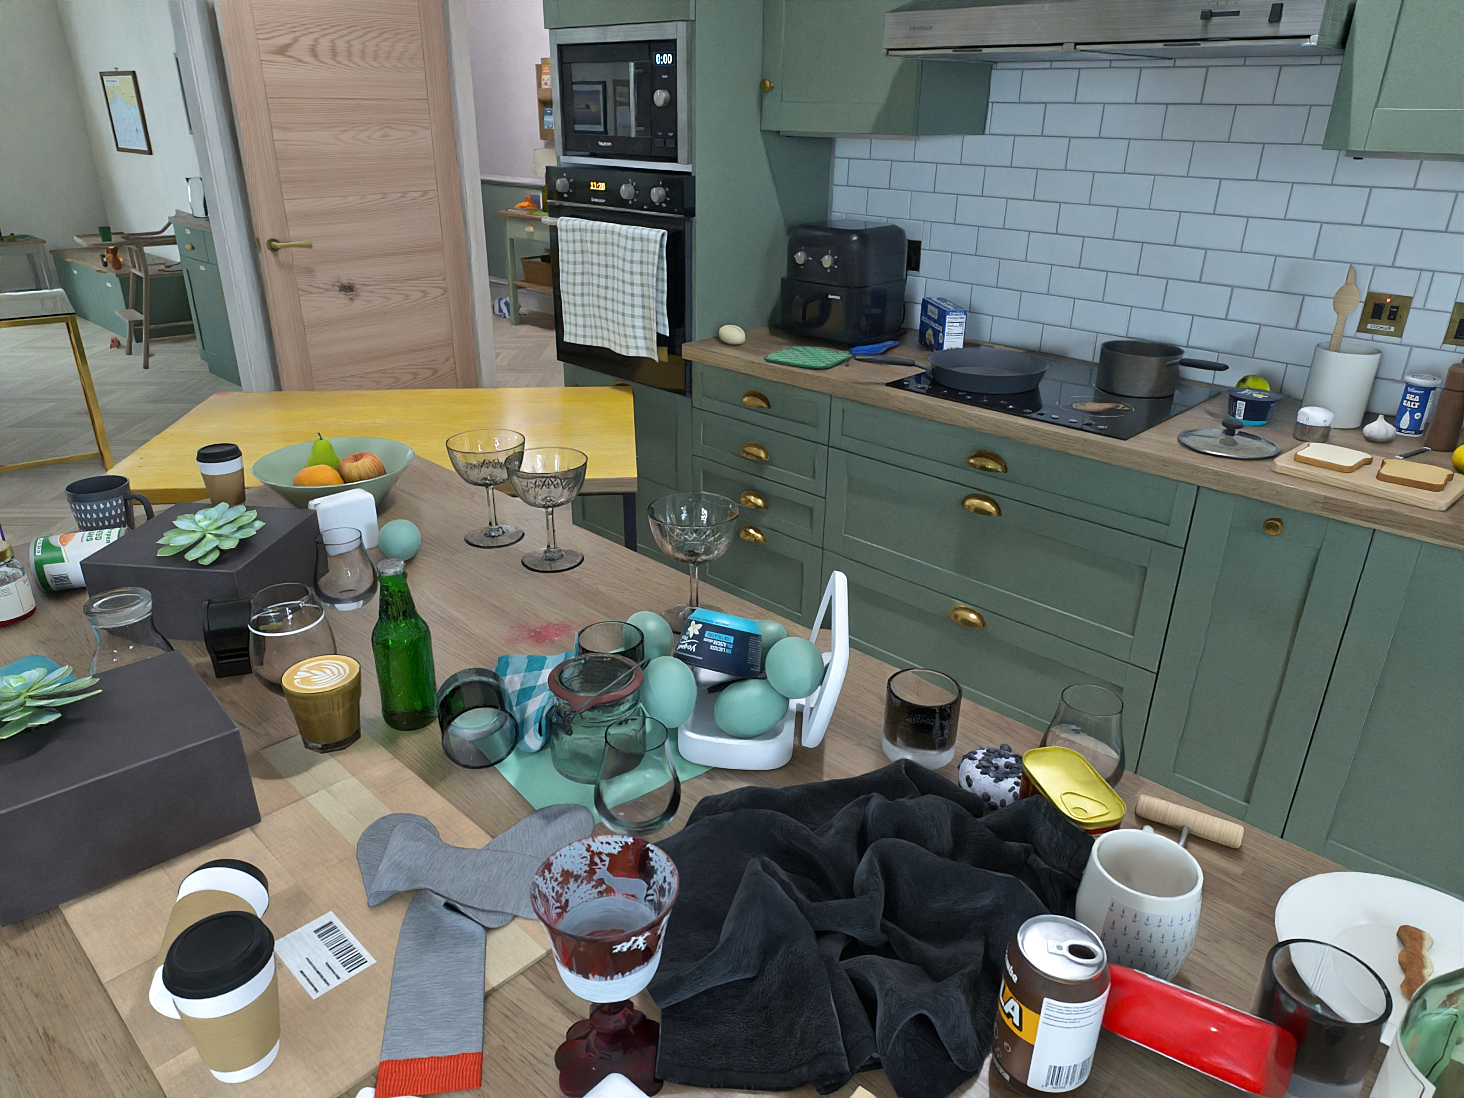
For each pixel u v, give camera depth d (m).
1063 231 2.557
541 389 2.948
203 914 0.733
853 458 2.494
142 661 0.987
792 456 2.649
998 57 2.300
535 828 0.914
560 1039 0.712
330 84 3.846
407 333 4.389
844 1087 0.679
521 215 6.882
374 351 4.297
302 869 0.860
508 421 2.652
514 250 7.170
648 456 3.072
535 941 0.789
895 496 2.446
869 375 2.456
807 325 2.684
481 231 4.566
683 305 2.726
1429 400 2.008
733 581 2.963
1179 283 2.397
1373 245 2.103
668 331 2.743
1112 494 2.051
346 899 0.828
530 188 7.525
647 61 2.611
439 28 4.103
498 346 6.738
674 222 2.658
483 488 1.718
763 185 2.802
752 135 2.716
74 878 0.815
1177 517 1.962
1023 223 2.626
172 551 1.193
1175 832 0.921
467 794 0.961
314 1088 0.670
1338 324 2.079
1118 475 2.022
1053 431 2.054
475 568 1.424
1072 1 1.928
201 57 3.731
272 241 3.844
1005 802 0.925
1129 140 2.384
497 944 0.786
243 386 4.304
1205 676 2.025
